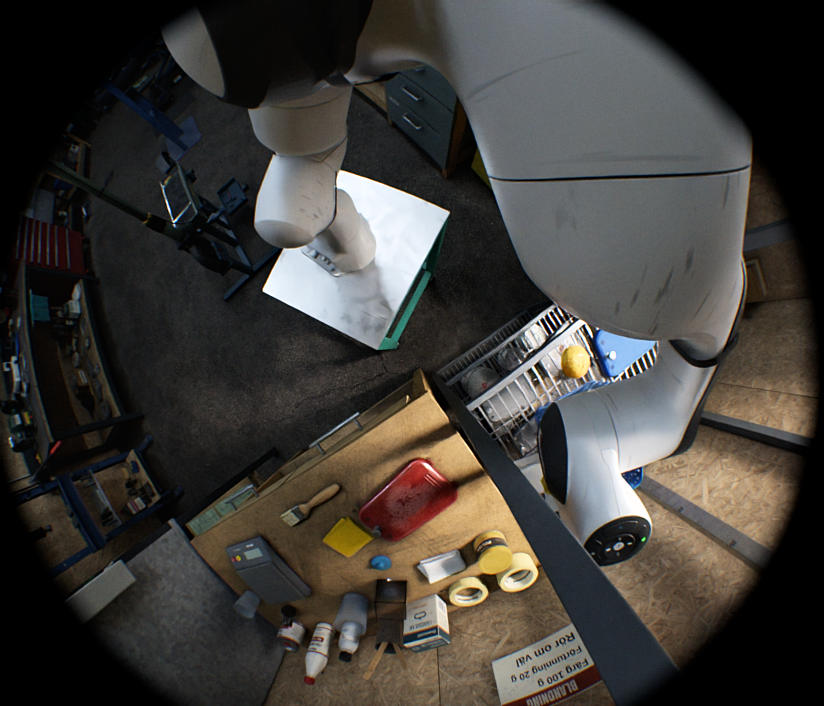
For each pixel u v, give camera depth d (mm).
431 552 514
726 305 59
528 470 360
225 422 1458
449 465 497
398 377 1395
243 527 531
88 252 1432
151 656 226
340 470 506
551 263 79
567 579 102
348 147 1308
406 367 1390
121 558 363
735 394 394
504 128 53
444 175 1282
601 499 165
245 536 534
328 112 166
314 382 1414
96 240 1419
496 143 61
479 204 1311
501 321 1355
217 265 969
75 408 1159
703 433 428
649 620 210
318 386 1415
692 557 240
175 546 560
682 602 188
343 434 1099
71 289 1238
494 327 1358
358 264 630
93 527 757
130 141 1327
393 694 330
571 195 54
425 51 51
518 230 85
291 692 381
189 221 857
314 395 1420
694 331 70
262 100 65
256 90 57
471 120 66
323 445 1106
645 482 453
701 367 105
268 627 612
